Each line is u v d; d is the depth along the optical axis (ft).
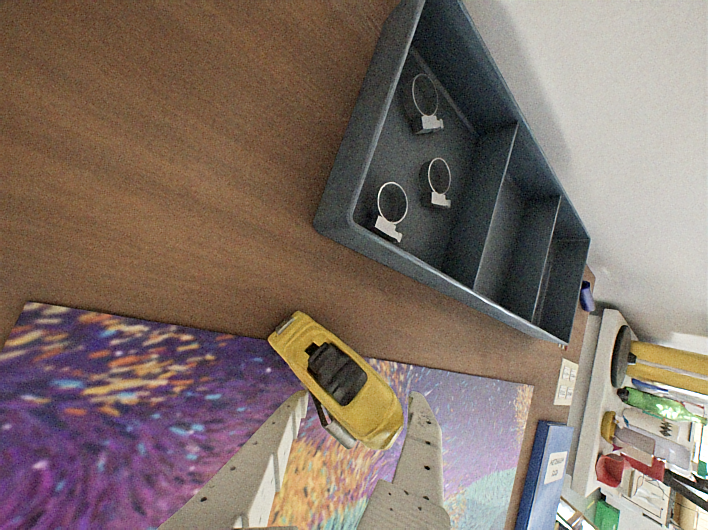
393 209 0.554
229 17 0.356
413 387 0.653
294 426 0.340
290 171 0.424
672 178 0.849
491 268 0.830
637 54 0.570
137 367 0.324
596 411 2.131
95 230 0.296
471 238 0.623
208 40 0.344
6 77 0.252
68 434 0.294
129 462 0.328
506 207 0.855
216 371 0.378
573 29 0.562
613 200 1.032
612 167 0.880
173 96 0.327
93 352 0.300
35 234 0.270
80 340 0.293
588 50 0.590
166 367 0.342
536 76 0.676
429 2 0.460
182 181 0.340
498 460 0.995
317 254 0.466
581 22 0.548
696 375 2.011
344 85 0.470
